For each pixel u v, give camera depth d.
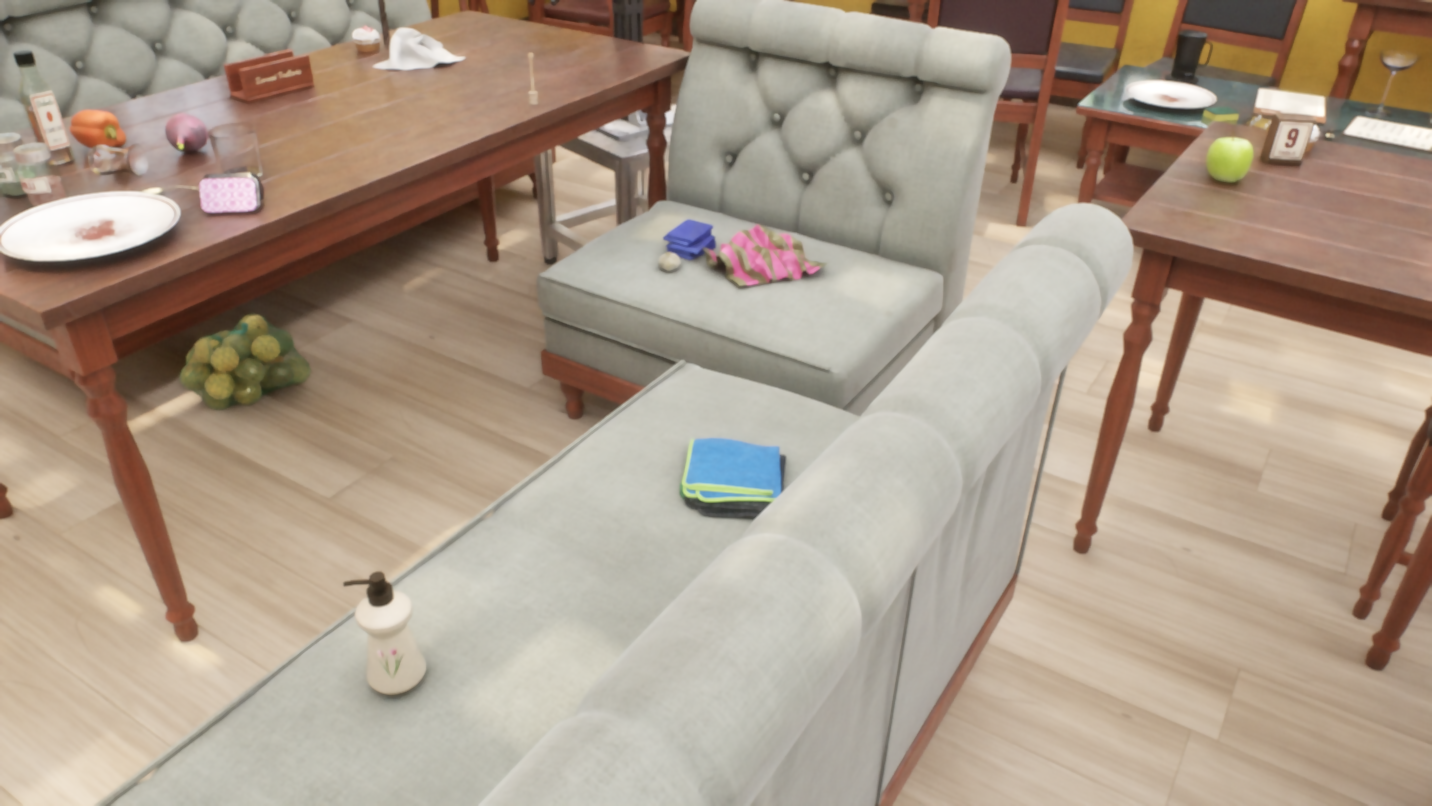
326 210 1.879
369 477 2.422
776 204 2.598
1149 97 3.349
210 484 2.394
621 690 0.750
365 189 1.938
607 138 2.970
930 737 1.648
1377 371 2.873
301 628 2.021
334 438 2.550
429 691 1.342
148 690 1.890
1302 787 1.747
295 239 1.910
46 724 1.824
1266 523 2.322
